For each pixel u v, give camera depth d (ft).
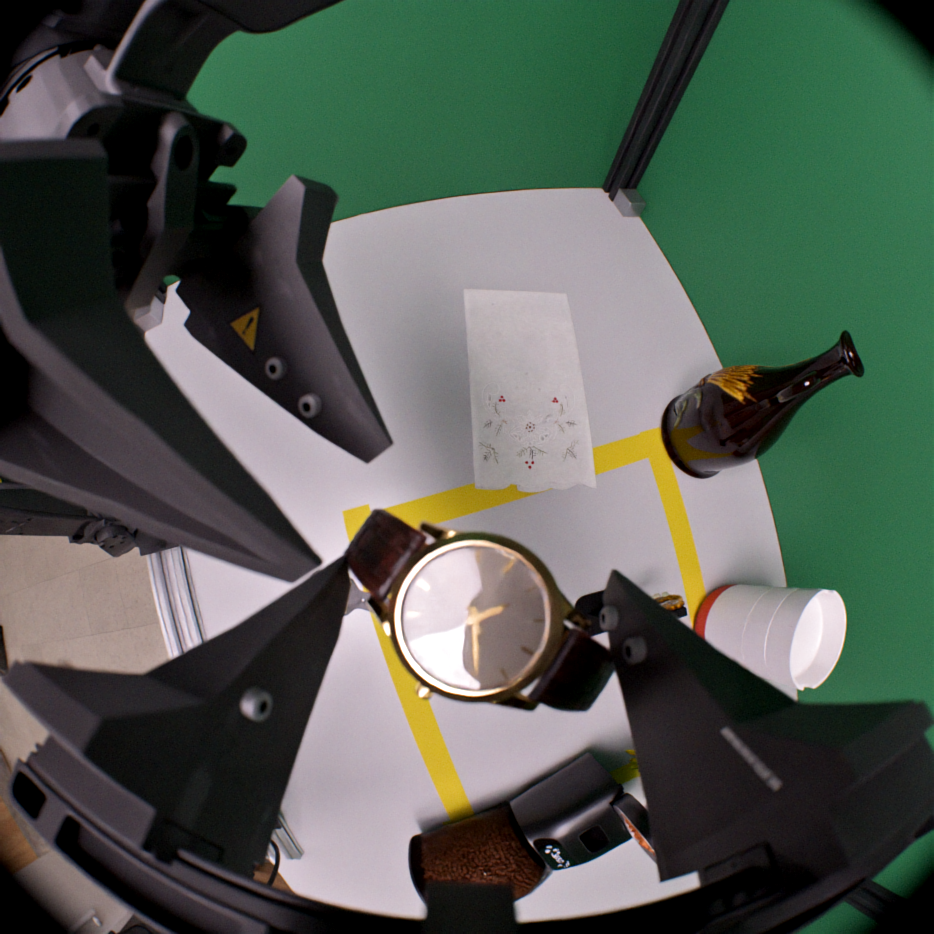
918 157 0.274
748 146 0.882
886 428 0.773
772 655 0.836
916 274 0.488
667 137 1.252
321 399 0.325
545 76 1.026
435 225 1.633
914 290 0.518
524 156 1.493
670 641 0.215
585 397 1.491
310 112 0.974
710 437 1.173
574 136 1.389
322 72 0.815
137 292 0.200
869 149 0.425
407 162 1.391
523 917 0.960
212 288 0.302
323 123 1.048
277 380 0.327
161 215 0.165
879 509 0.843
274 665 0.201
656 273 1.666
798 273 0.968
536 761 1.189
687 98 0.995
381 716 1.198
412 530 0.307
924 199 0.337
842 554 1.039
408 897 0.976
